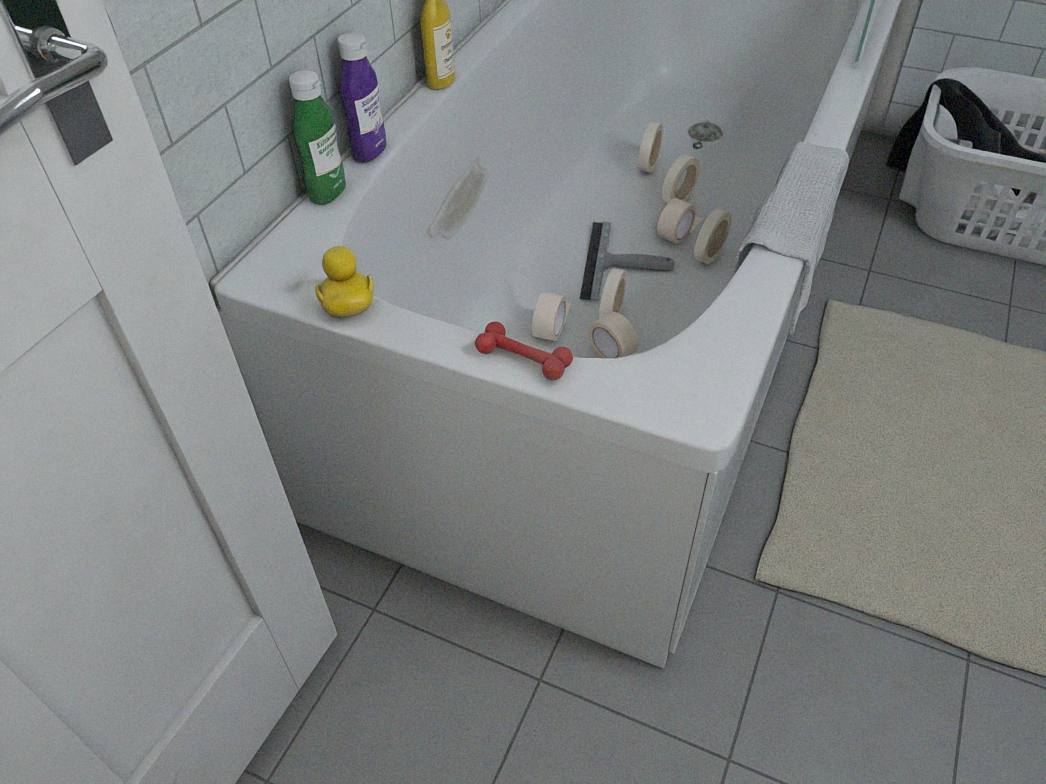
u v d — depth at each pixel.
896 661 1.373
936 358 1.806
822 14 2.101
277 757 1.291
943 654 1.380
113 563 0.895
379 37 1.368
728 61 2.256
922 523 1.538
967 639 1.385
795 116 2.173
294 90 1.169
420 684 1.363
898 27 2.192
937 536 1.519
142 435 0.874
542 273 1.828
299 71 1.181
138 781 1.038
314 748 1.299
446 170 1.562
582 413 1.012
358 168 1.350
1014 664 1.355
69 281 0.717
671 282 1.804
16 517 0.763
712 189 2.022
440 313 1.642
